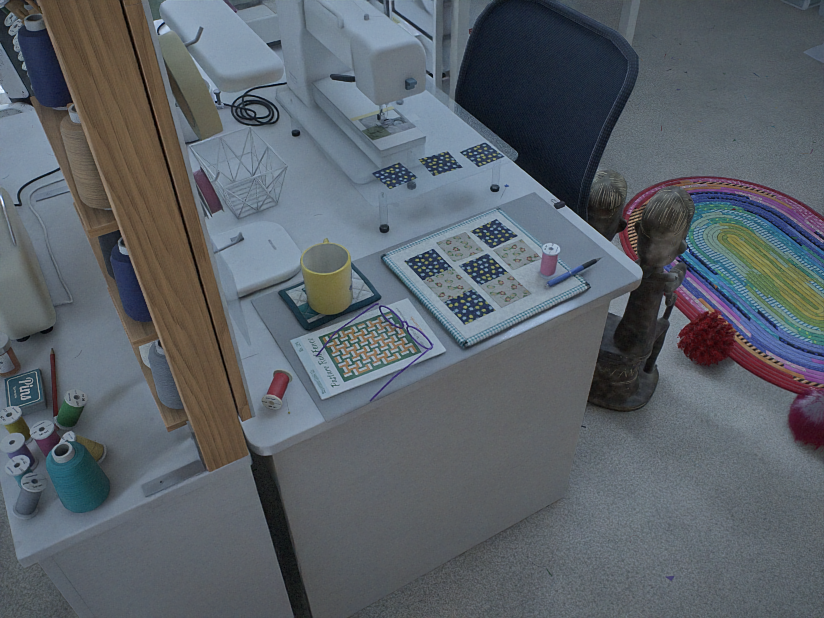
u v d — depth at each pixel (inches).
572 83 60.46
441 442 55.01
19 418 42.34
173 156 29.04
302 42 63.70
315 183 61.42
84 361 47.87
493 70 66.96
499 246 54.60
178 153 29.07
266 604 54.59
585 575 67.88
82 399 43.08
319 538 54.56
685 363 85.70
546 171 65.00
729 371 84.77
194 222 31.34
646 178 111.58
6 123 68.75
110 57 25.62
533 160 66.14
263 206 59.29
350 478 51.75
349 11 58.04
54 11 23.90
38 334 49.62
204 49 41.02
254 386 46.22
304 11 61.24
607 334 78.51
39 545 38.84
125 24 25.23
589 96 59.06
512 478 64.86
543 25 63.05
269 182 61.60
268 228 55.91
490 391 54.12
